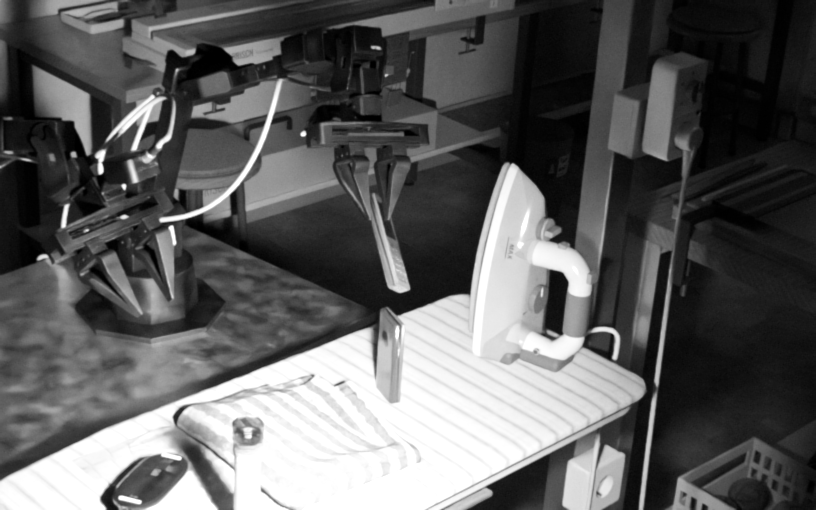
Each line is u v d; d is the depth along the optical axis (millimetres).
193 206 3579
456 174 4917
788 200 2536
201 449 1782
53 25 3645
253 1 3658
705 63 1936
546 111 4888
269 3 3653
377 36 1789
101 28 3615
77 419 1964
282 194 4121
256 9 3616
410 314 2138
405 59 3836
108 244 2318
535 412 1918
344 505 1703
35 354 2106
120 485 1665
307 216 4527
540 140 4710
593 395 1968
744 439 3561
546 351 2018
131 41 3454
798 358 3948
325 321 2259
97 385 2044
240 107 4275
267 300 2306
